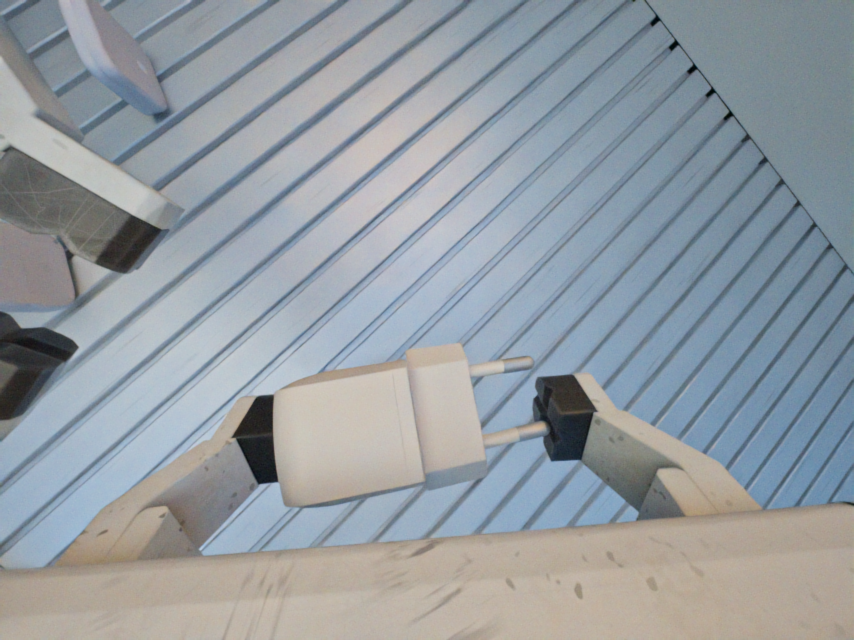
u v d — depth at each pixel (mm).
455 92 425
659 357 463
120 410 345
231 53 378
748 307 500
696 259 481
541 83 447
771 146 497
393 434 72
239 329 368
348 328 389
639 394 460
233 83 378
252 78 381
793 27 399
